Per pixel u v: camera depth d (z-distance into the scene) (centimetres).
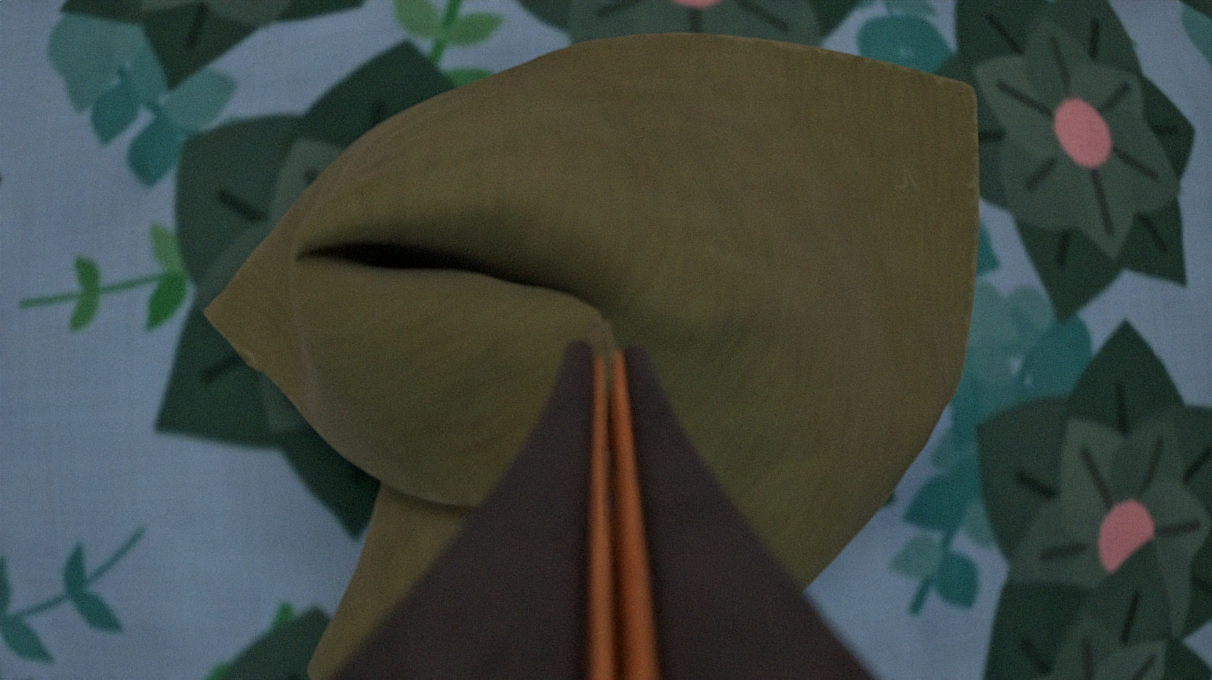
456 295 11.9
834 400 14.2
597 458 7.1
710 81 17.9
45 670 15.6
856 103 19.4
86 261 17.0
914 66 19.9
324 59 18.2
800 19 19.7
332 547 16.9
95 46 17.7
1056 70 20.5
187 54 17.9
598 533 5.8
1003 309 19.2
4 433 16.2
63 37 17.6
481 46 18.7
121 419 16.6
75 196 17.1
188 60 17.9
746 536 5.7
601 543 5.6
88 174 17.2
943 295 18.7
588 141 12.8
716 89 17.8
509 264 12.4
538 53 18.8
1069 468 18.9
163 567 16.3
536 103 13.7
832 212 16.5
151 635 16.1
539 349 12.0
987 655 18.1
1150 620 18.7
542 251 11.9
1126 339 19.6
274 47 18.2
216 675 16.1
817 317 14.0
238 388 17.1
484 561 5.1
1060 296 19.5
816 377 13.8
